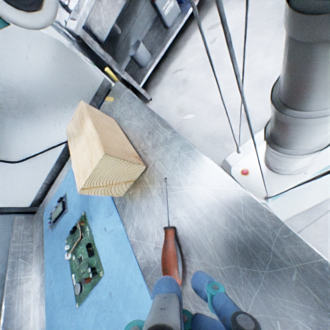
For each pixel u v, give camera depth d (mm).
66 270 344
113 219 285
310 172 586
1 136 409
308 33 162
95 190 236
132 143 311
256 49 1096
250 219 153
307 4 152
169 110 1505
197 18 224
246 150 847
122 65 1883
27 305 411
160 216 223
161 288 76
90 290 270
